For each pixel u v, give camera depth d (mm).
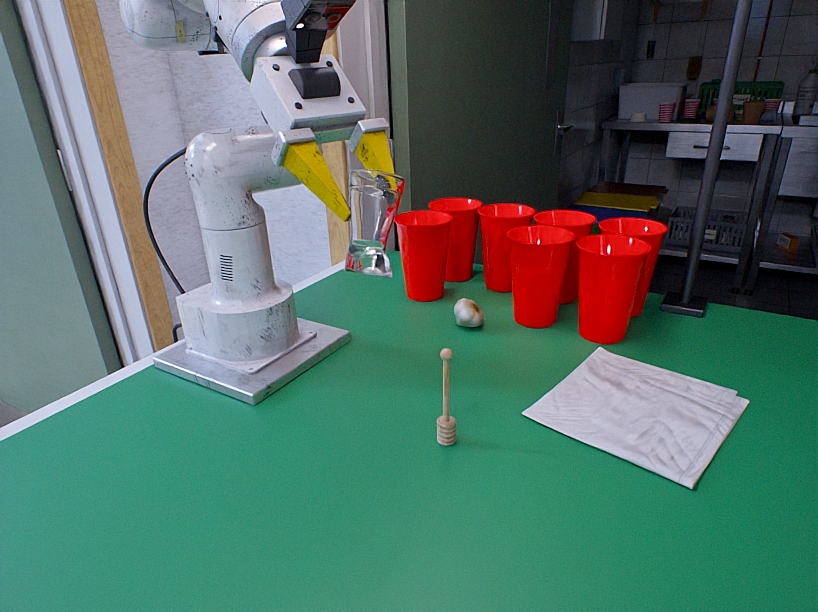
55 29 1056
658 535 456
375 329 823
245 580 429
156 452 576
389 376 699
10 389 1773
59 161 1215
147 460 565
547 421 593
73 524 488
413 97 1145
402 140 1172
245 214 651
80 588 427
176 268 1350
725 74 710
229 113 1193
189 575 435
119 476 544
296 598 413
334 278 1023
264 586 424
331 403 648
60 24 1043
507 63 1480
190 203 1348
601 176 3202
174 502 509
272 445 580
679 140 2912
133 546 463
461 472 533
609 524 468
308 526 477
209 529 478
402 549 451
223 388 668
